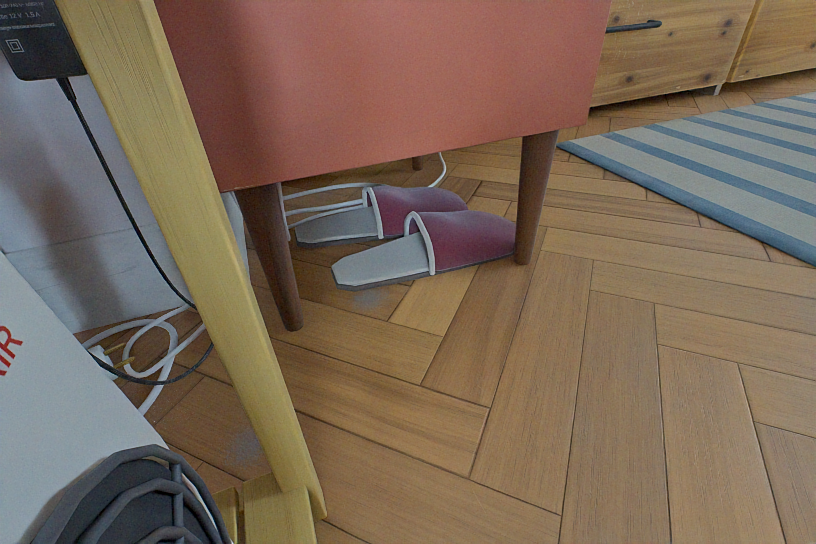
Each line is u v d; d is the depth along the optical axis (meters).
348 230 0.566
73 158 0.369
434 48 0.304
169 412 0.352
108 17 0.104
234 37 0.257
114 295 0.434
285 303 0.401
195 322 0.445
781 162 0.701
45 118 0.347
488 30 0.312
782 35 1.026
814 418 0.318
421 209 0.562
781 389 0.340
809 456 0.294
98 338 0.425
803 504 0.269
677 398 0.338
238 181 0.304
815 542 0.251
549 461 0.300
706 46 0.957
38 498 0.073
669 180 0.665
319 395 0.358
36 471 0.074
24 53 0.267
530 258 0.499
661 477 0.287
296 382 0.371
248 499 0.240
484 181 0.707
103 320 0.445
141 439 0.116
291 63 0.276
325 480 0.297
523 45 0.328
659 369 0.363
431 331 0.416
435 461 0.305
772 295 0.435
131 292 0.439
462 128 0.348
